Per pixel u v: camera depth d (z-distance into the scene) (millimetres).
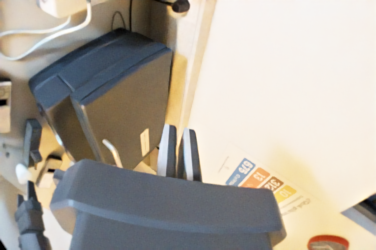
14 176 365
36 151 373
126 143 483
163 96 519
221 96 594
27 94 329
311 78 394
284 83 446
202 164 895
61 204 62
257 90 507
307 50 363
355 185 451
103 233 57
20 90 306
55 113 295
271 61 434
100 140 380
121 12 448
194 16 418
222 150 747
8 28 209
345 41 293
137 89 402
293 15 336
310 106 434
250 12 389
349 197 488
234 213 77
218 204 79
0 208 804
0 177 940
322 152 480
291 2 320
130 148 515
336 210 555
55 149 492
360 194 450
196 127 757
